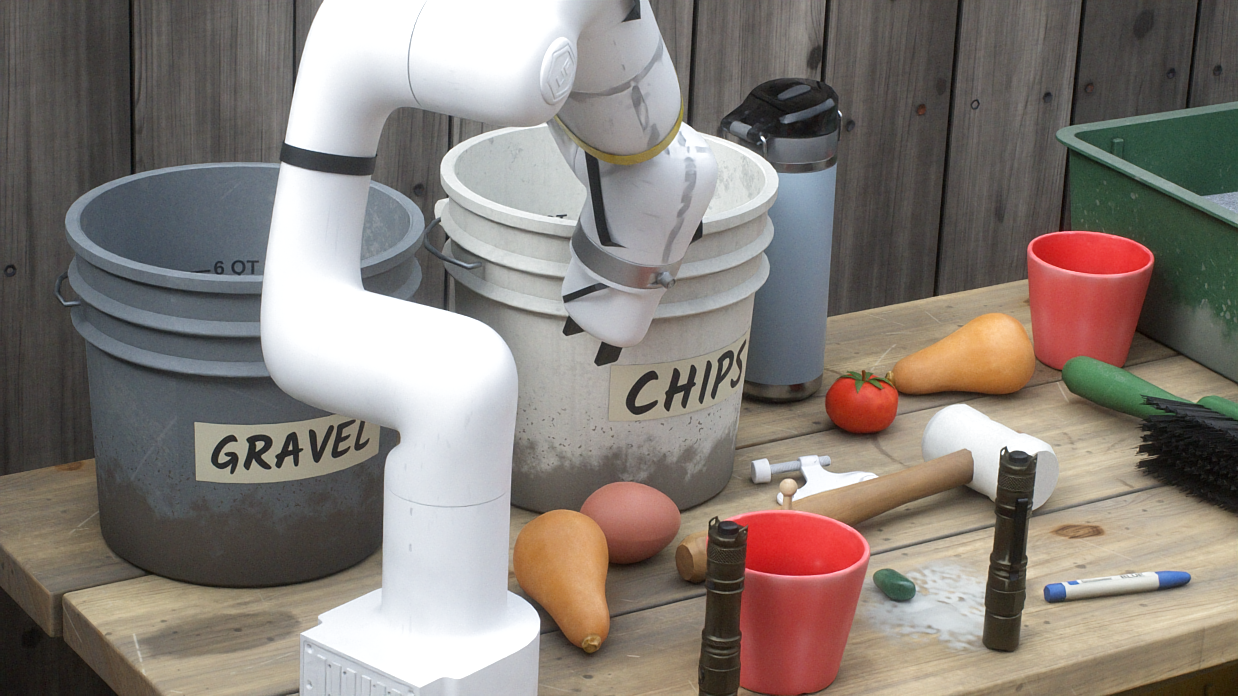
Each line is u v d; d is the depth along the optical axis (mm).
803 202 2584
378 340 2015
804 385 2647
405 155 2634
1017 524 2209
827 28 2821
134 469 2283
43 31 2427
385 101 2031
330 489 2289
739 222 2359
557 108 2004
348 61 2016
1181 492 2521
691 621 2279
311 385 2041
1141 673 2290
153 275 2197
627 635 2255
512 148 2519
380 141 2617
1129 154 2909
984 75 2930
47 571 2312
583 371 2373
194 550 2286
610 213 2202
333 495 2292
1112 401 2629
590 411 2386
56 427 2548
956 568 2377
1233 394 2713
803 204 2584
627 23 2058
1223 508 2496
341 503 2301
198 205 2411
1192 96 3077
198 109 2519
